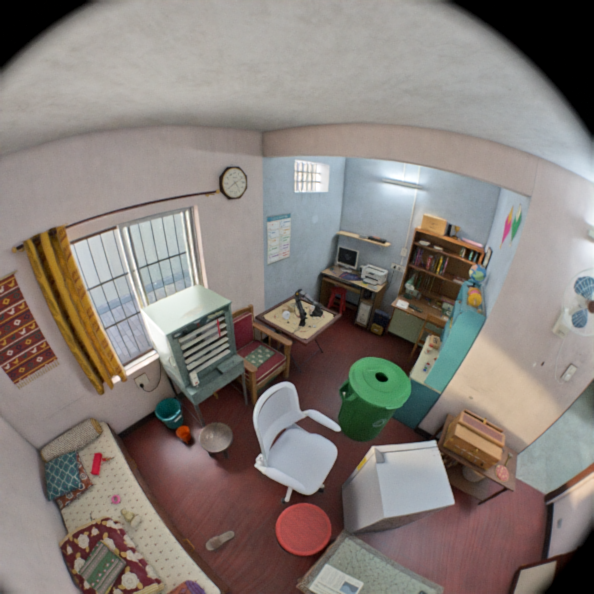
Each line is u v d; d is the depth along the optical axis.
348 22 0.251
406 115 0.882
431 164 1.109
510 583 0.631
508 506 1.244
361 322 3.687
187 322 1.612
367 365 2.025
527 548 0.808
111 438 1.686
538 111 0.249
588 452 1.182
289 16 0.254
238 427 2.338
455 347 1.569
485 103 0.412
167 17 0.209
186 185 1.619
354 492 1.452
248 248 2.436
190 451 2.090
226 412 2.487
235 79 0.656
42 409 1.349
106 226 1.318
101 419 1.857
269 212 2.417
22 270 0.973
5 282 0.899
